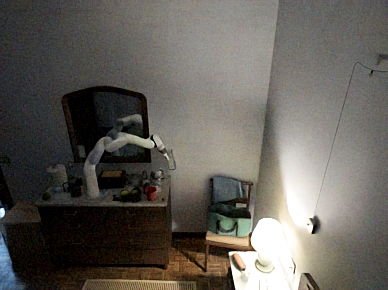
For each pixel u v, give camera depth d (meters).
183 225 2.893
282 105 1.914
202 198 2.738
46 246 2.550
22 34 2.088
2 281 2.450
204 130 2.419
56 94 2.289
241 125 2.395
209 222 2.335
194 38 2.089
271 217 2.194
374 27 0.961
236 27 2.053
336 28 1.204
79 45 2.118
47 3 1.995
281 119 1.937
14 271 2.550
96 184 2.199
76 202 2.177
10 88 2.271
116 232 2.307
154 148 2.501
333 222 1.236
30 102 2.321
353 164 1.081
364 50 1.012
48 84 2.253
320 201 1.357
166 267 2.529
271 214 2.194
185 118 2.372
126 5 1.994
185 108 2.333
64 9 2.010
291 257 1.748
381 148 0.924
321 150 1.343
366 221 1.006
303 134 1.558
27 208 2.617
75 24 2.053
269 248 1.713
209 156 2.531
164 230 2.291
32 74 2.218
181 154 2.525
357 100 1.053
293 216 1.719
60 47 2.125
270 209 2.221
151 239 2.330
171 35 2.081
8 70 2.207
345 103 1.133
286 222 1.847
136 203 2.157
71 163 2.568
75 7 2.004
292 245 1.740
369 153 0.985
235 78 2.218
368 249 0.999
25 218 2.470
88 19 2.037
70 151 2.522
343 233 1.157
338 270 1.201
